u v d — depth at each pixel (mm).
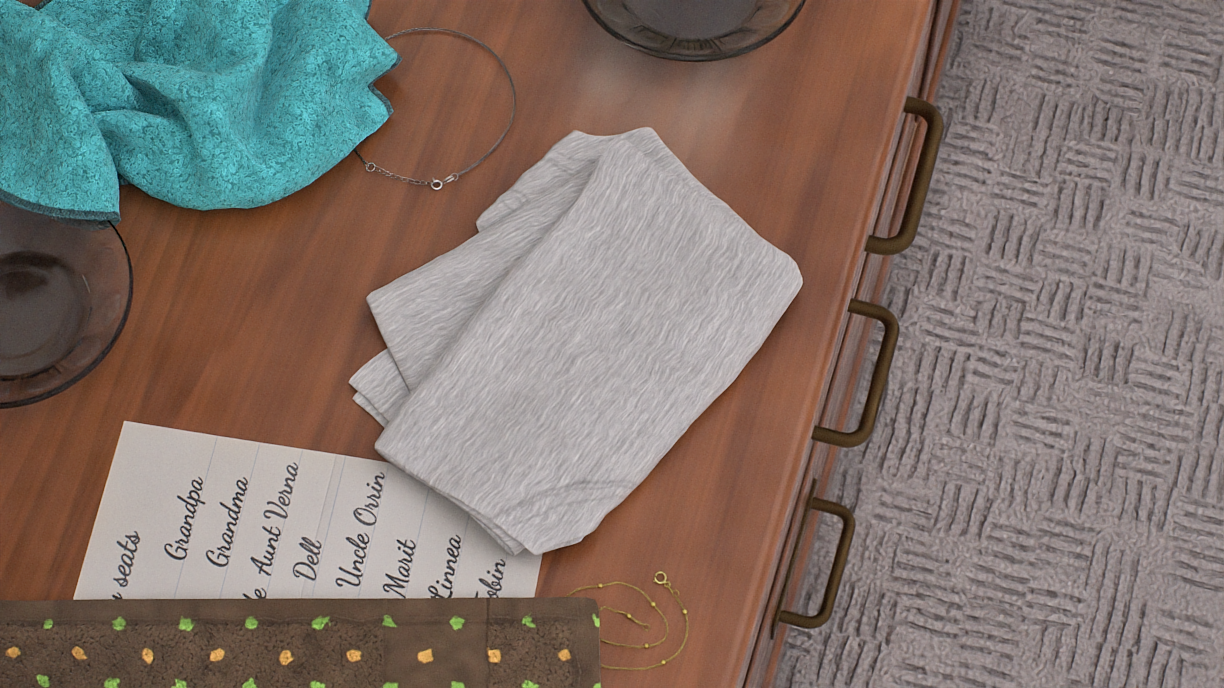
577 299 1008
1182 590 1896
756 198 1055
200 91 1015
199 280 1031
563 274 1013
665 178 1030
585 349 995
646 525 975
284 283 1031
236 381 1006
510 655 941
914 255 2052
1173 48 2169
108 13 1099
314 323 1021
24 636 940
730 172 1062
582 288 1010
